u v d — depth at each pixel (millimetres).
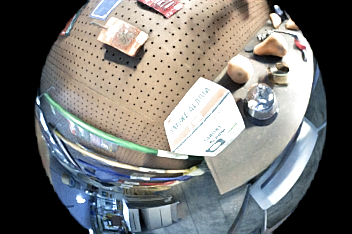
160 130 336
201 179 929
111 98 196
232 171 118
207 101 82
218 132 102
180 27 135
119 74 167
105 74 149
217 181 128
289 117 61
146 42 142
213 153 145
